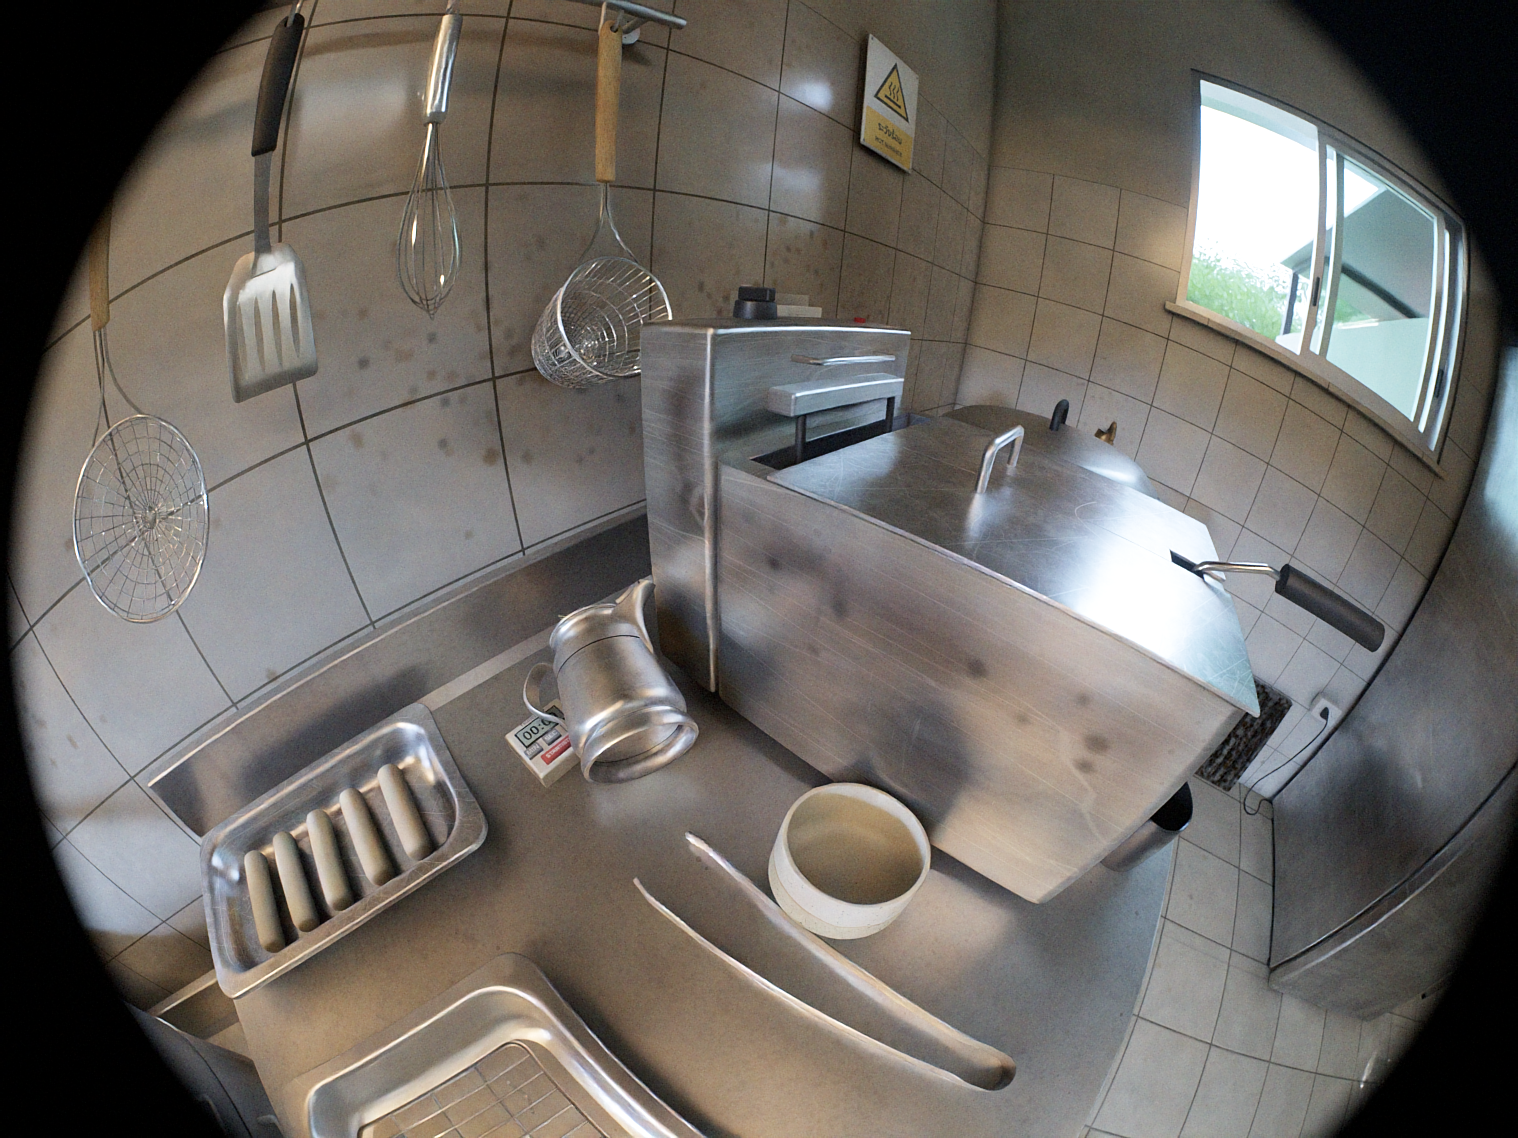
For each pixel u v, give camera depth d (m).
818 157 0.530
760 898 0.293
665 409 0.306
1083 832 0.216
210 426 0.161
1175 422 0.938
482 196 0.270
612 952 0.245
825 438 0.361
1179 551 0.252
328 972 0.152
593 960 0.237
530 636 0.476
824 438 0.360
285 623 0.278
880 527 0.236
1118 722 0.183
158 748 0.143
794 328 0.303
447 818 0.297
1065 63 0.571
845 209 0.632
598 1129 0.127
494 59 0.179
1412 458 0.382
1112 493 0.328
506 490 0.448
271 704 0.237
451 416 0.362
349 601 0.336
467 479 0.405
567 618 0.360
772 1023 0.216
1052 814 0.228
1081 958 0.237
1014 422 0.666
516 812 0.321
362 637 0.321
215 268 0.104
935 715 0.261
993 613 0.211
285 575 0.268
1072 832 0.222
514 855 0.290
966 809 0.273
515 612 0.449
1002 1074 0.172
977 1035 0.201
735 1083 0.179
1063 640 0.191
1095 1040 0.177
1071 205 0.844
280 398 0.213
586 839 0.314
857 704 0.301
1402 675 0.457
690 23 0.269
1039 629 0.197
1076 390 1.105
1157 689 0.164
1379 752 0.470
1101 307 0.944
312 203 0.150
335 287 0.211
